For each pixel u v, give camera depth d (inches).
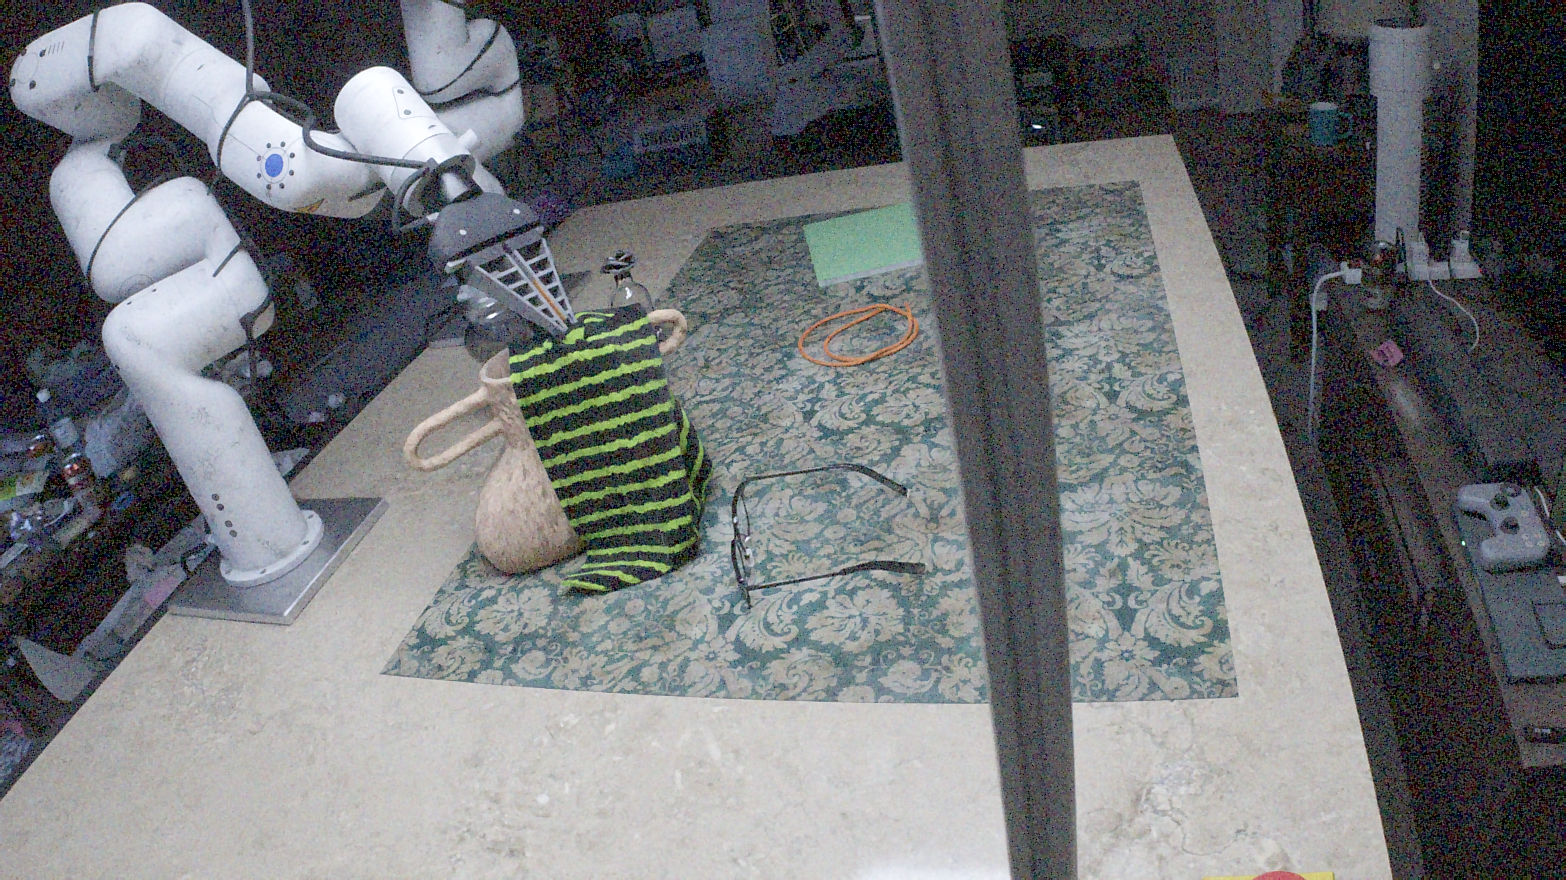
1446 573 44.23
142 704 32.19
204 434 34.23
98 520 71.24
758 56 248.48
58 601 110.40
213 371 83.06
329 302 192.40
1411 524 55.26
